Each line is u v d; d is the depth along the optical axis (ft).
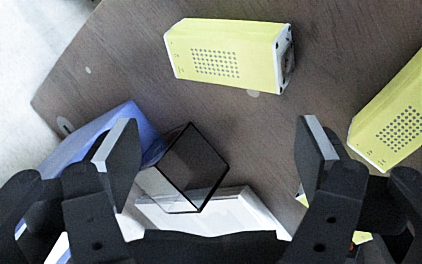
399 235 0.277
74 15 2.727
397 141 0.696
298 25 0.786
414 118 0.631
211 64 0.868
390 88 0.690
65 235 1.098
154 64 1.179
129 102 1.401
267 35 0.760
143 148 1.409
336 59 0.788
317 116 0.945
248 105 1.070
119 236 0.204
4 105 2.183
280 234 1.449
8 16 2.293
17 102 2.261
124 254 0.189
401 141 0.689
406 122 0.650
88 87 1.549
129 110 1.393
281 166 1.182
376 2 0.628
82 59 1.415
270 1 0.782
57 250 1.061
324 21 0.738
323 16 0.731
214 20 0.893
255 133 1.140
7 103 2.203
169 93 1.244
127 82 1.343
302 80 0.892
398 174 0.272
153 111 1.381
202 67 0.893
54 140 2.416
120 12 1.088
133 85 1.334
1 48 2.225
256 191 1.374
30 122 2.308
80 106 1.736
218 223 1.594
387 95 0.688
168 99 1.272
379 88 0.766
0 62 2.206
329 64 0.810
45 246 0.293
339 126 0.922
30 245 0.289
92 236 0.203
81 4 2.792
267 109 1.037
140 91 1.336
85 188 0.281
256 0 0.801
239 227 1.507
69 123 1.971
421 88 0.577
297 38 0.813
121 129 0.398
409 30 0.620
